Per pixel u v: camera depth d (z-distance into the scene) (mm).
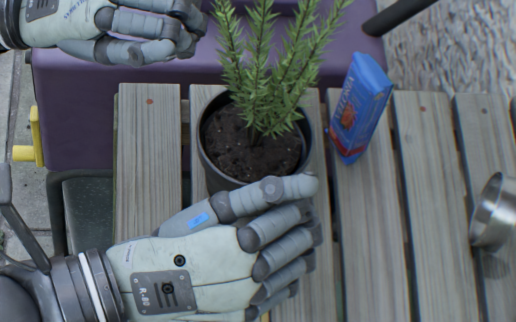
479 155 779
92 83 1027
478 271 737
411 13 950
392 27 975
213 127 729
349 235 752
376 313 717
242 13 1013
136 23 663
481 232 742
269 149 713
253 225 587
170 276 597
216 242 586
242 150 713
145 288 606
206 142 727
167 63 994
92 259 615
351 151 770
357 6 1014
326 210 765
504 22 1033
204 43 1001
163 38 662
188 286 596
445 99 809
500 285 718
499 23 1050
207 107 727
